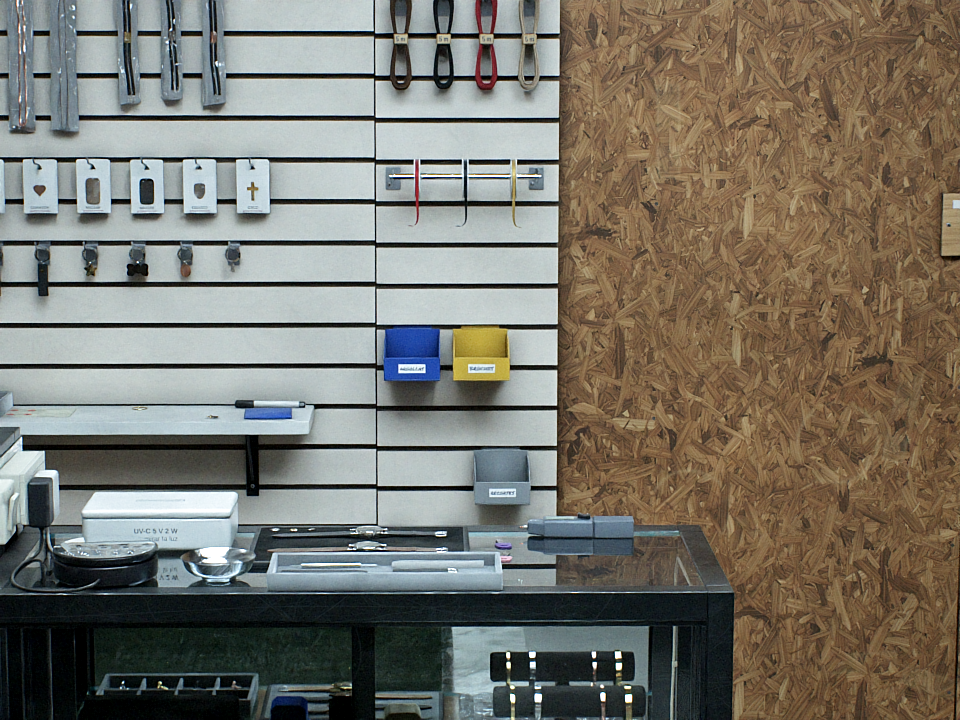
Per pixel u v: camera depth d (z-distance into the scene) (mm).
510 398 4400
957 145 4383
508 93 4311
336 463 4413
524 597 2994
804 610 4517
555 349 4387
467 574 2996
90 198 4291
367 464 4414
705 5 4333
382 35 4302
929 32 4349
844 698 4546
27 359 4370
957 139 4381
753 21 4340
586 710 3281
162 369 4378
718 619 3003
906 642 4531
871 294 4424
